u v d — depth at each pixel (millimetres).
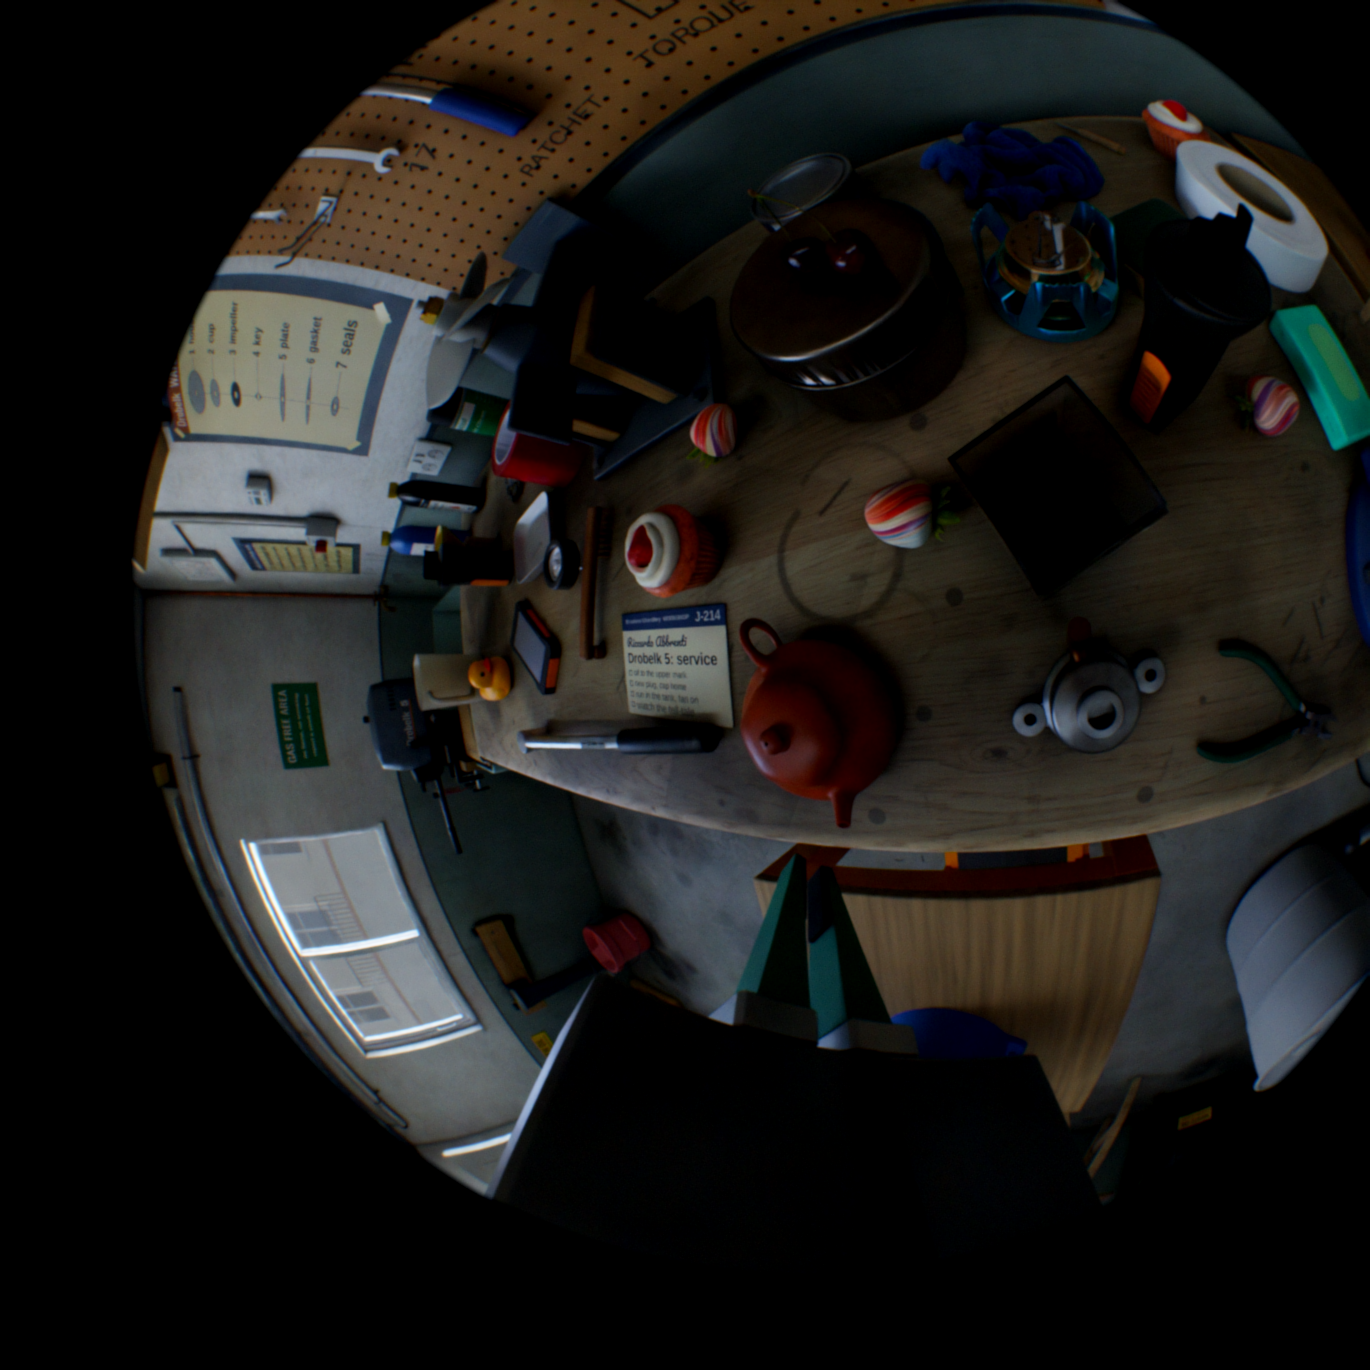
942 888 308
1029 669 234
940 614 264
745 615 342
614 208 299
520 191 210
